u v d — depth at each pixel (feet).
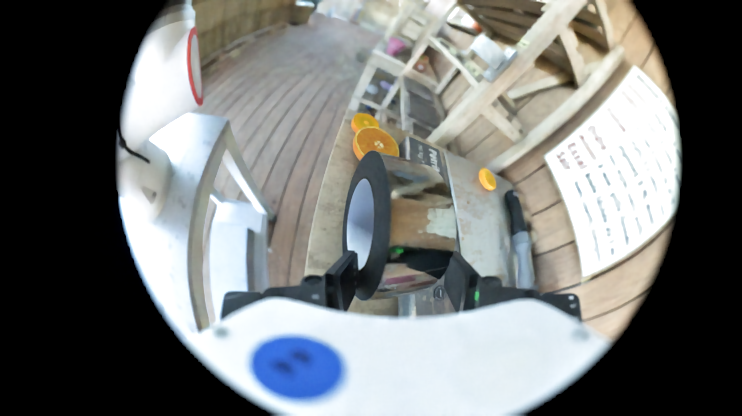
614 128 0.527
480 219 0.776
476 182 0.956
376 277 0.240
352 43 9.185
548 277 0.849
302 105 4.228
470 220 0.731
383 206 0.282
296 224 2.602
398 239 0.241
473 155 2.485
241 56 3.663
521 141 1.557
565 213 0.977
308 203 2.971
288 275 1.989
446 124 1.366
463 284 0.201
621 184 0.418
